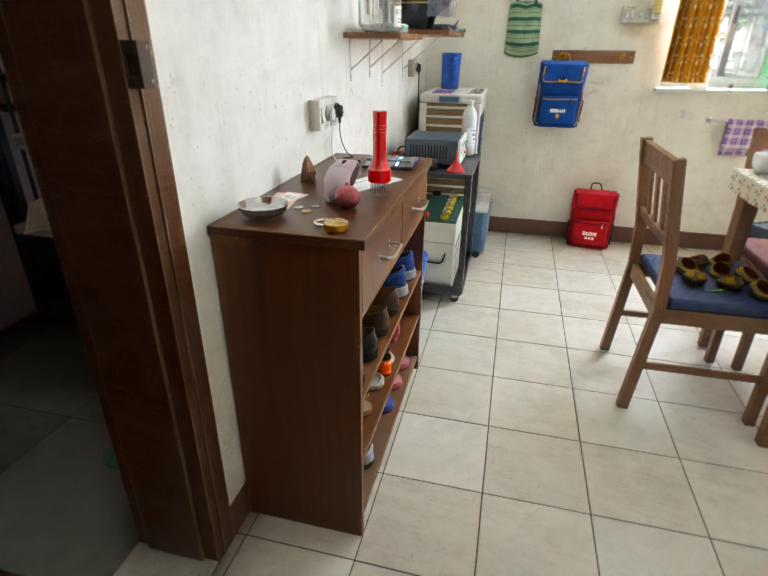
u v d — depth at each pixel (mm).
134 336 1016
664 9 2849
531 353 2174
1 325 2288
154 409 1091
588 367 2084
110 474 1544
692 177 3163
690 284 1738
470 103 2587
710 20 2714
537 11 2963
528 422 1775
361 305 1072
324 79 1611
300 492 1342
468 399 1887
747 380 1710
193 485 1183
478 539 1354
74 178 891
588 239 3261
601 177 3290
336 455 1254
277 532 1366
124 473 1227
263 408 1248
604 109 3124
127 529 1371
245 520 1399
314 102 1500
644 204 1919
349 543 1338
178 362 1030
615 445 1677
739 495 1496
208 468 1183
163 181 908
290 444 1277
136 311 986
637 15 2860
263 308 1121
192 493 1196
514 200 3484
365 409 1411
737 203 2176
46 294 2407
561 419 1791
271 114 1289
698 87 2920
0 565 1276
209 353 1130
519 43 3054
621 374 2042
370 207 1188
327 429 1226
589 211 3220
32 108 853
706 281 1728
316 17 1496
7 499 1458
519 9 2971
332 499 1324
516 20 2997
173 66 906
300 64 1424
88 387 1932
